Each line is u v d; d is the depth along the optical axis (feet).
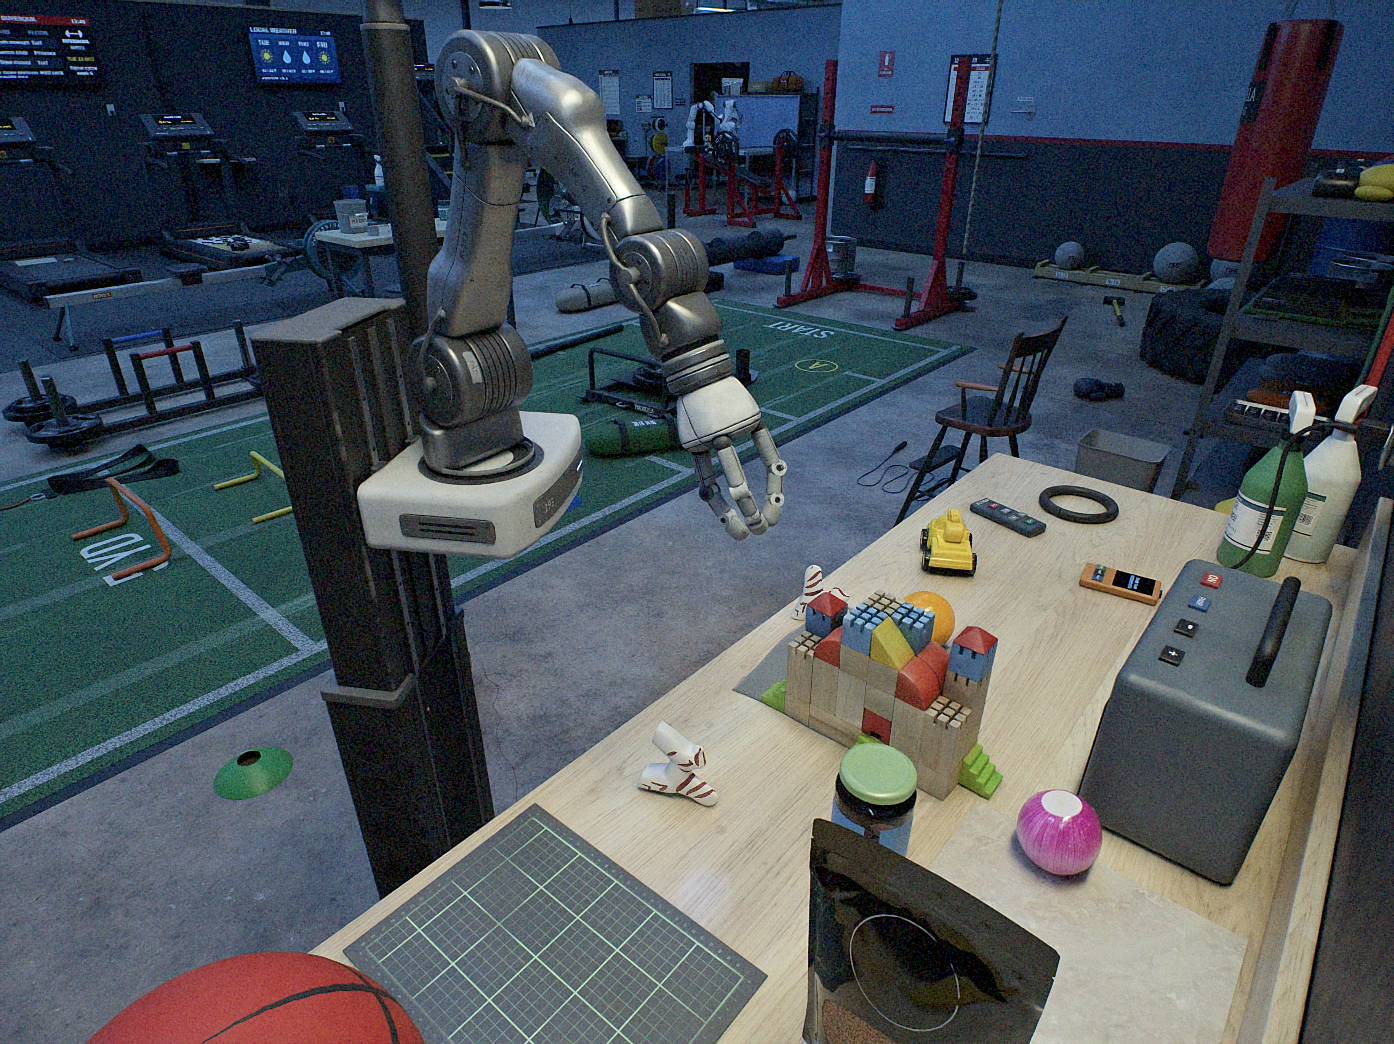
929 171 29.060
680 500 11.581
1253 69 22.132
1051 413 14.911
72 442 13.183
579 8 83.096
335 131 31.739
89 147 29.377
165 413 14.126
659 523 10.951
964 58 18.573
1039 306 22.763
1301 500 3.944
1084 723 3.165
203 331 19.865
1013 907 2.427
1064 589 4.039
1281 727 2.242
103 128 29.518
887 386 16.155
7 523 10.784
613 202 2.158
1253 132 12.716
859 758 2.426
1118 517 4.744
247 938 5.482
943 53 27.325
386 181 3.064
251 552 10.132
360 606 3.132
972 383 9.289
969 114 27.450
